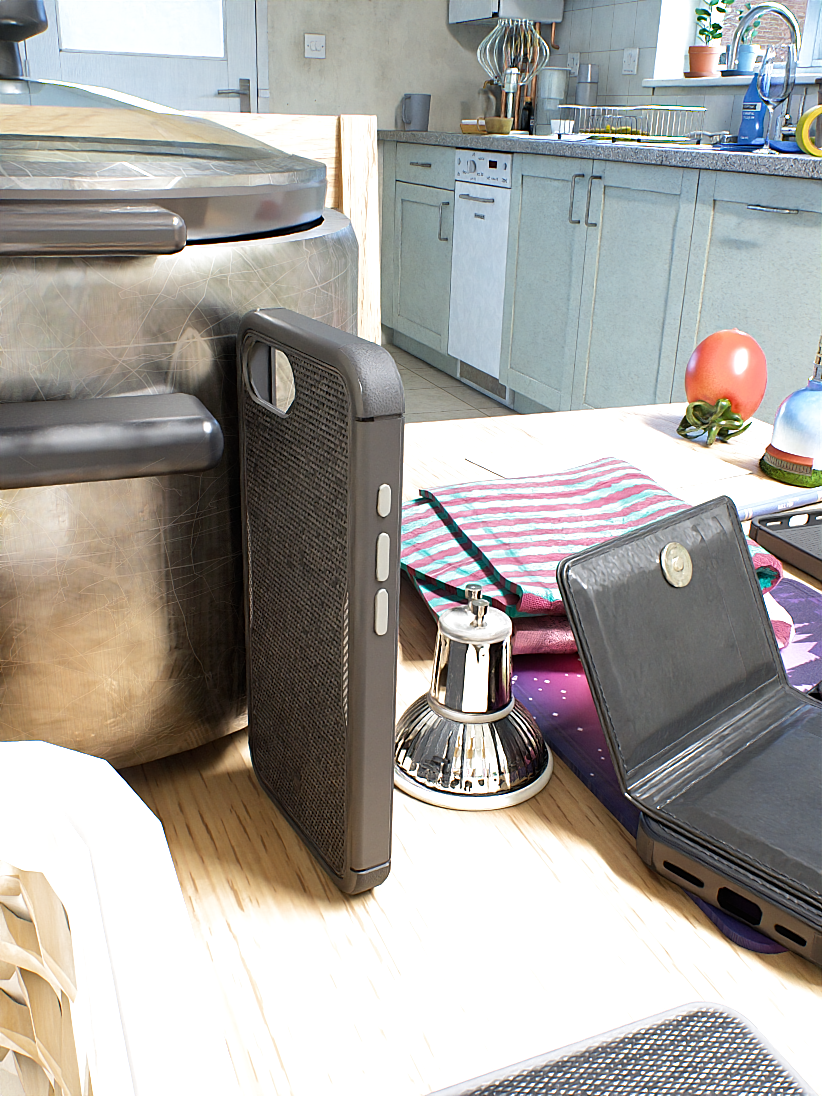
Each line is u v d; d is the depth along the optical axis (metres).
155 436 0.253
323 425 0.250
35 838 0.216
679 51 3.621
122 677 0.305
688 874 0.293
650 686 0.318
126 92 4.011
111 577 0.293
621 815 0.325
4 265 0.255
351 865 0.280
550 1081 0.225
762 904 0.275
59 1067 0.197
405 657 0.422
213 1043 0.162
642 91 3.689
